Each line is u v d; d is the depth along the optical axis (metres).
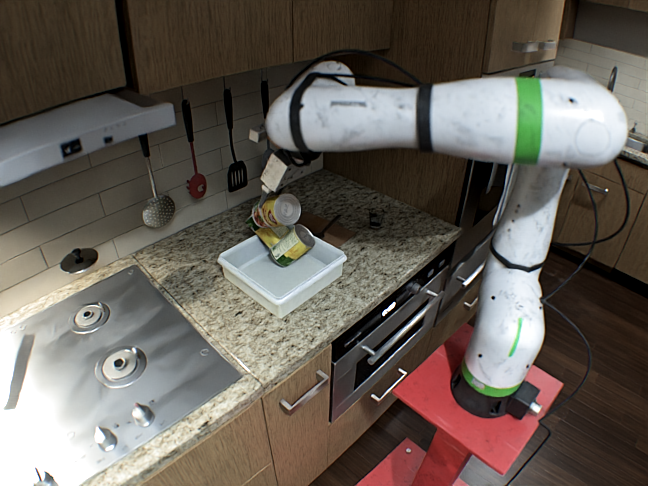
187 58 0.774
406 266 1.156
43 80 0.585
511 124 0.481
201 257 1.181
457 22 1.035
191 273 1.119
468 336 0.963
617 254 2.369
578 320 2.186
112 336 0.908
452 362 0.898
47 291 1.019
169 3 0.691
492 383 0.724
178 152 1.174
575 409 1.687
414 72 1.208
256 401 0.863
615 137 0.436
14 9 0.499
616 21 2.236
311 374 0.994
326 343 0.949
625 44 2.261
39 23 0.537
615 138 0.437
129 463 0.654
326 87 0.601
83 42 0.608
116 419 0.725
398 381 1.462
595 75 2.513
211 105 1.187
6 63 0.526
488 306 0.730
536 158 0.500
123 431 0.705
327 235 1.275
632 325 2.119
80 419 0.714
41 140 0.491
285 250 1.086
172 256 1.183
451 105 0.513
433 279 1.359
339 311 1.006
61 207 0.967
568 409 1.693
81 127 0.525
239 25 0.825
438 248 1.236
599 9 2.281
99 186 1.029
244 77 1.229
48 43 0.564
